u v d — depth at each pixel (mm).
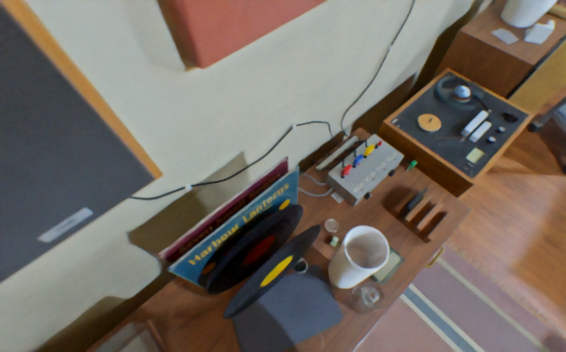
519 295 1370
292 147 887
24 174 180
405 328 1308
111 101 384
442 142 937
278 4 415
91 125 189
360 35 722
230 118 583
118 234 580
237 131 629
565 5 1182
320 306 731
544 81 1375
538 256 1464
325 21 587
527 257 1463
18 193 186
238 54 484
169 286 769
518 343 1268
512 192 1653
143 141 467
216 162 653
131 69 374
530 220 1563
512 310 1335
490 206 1611
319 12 556
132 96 400
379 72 973
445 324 1313
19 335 575
